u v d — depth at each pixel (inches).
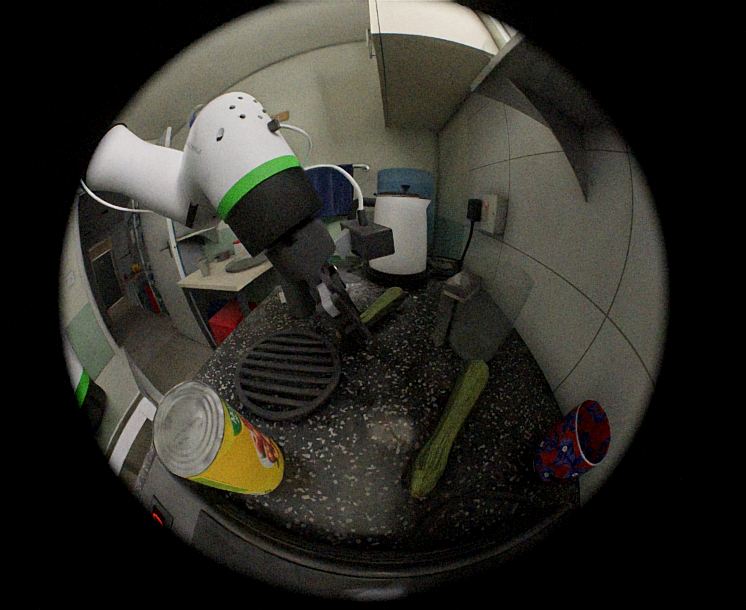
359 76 19.69
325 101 24.44
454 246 26.22
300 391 6.88
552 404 4.66
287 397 7.10
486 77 2.01
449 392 7.19
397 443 5.33
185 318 44.94
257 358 9.06
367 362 9.20
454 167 22.17
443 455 3.92
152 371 31.21
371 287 16.79
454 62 4.62
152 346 41.71
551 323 6.74
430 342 10.33
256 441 3.45
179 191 4.40
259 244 5.50
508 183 10.04
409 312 13.18
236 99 2.45
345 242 7.69
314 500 3.13
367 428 5.99
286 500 2.90
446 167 25.92
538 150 5.12
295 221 5.50
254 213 4.82
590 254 3.54
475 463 3.89
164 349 42.87
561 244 5.74
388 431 5.84
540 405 4.99
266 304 14.32
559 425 2.40
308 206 5.74
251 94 20.75
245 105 2.85
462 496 2.68
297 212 5.47
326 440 5.46
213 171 3.55
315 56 14.67
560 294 6.10
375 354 9.70
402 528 2.10
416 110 17.56
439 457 3.74
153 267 35.97
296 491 3.34
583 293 4.23
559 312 6.11
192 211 5.61
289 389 6.91
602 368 2.17
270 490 3.03
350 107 25.29
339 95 23.39
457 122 16.22
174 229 34.13
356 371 8.68
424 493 2.71
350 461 4.71
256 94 21.10
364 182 35.01
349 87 21.90
